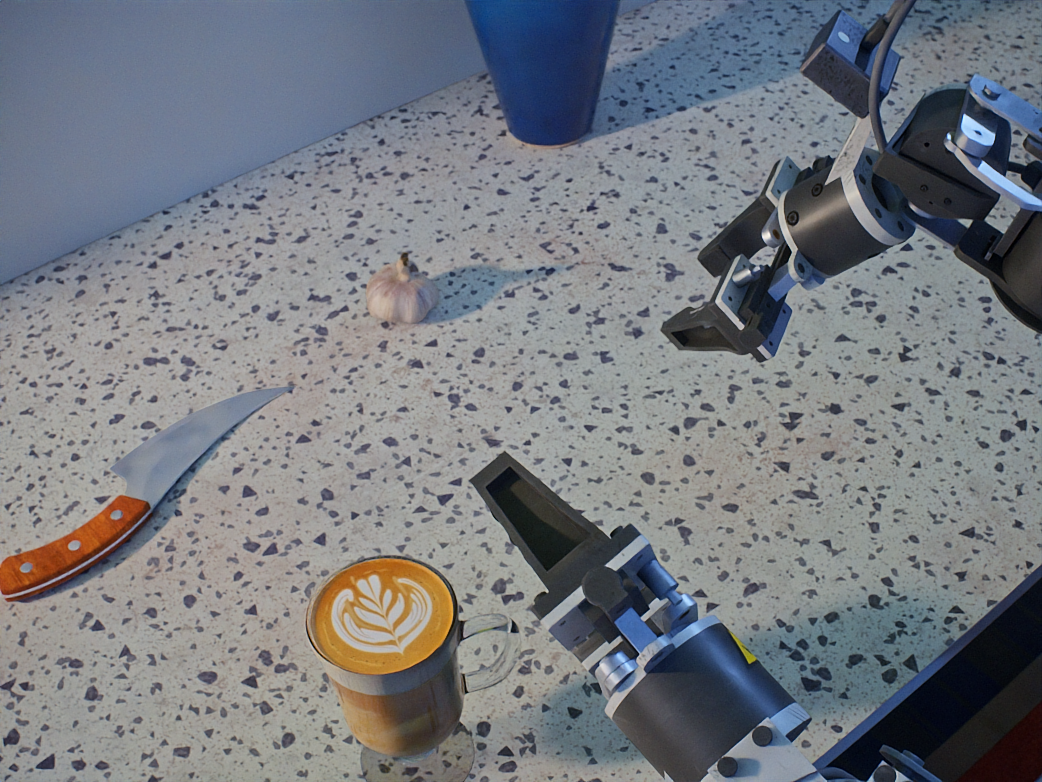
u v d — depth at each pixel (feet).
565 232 3.580
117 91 3.434
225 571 2.700
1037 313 2.096
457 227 3.615
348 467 2.927
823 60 2.037
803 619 2.561
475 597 2.635
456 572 2.687
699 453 2.926
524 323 3.291
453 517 2.804
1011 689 5.257
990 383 3.062
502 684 2.469
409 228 3.620
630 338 3.234
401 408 3.069
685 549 2.714
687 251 3.497
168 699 2.450
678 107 4.066
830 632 2.533
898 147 2.265
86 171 3.498
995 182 1.951
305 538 2.768
